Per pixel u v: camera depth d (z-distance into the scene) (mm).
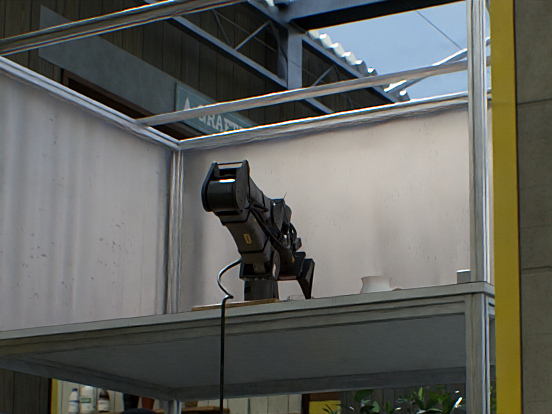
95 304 4078
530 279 1877
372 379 3971
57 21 5730
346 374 3984
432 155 4060
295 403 8866
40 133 3904
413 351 3595
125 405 9278
